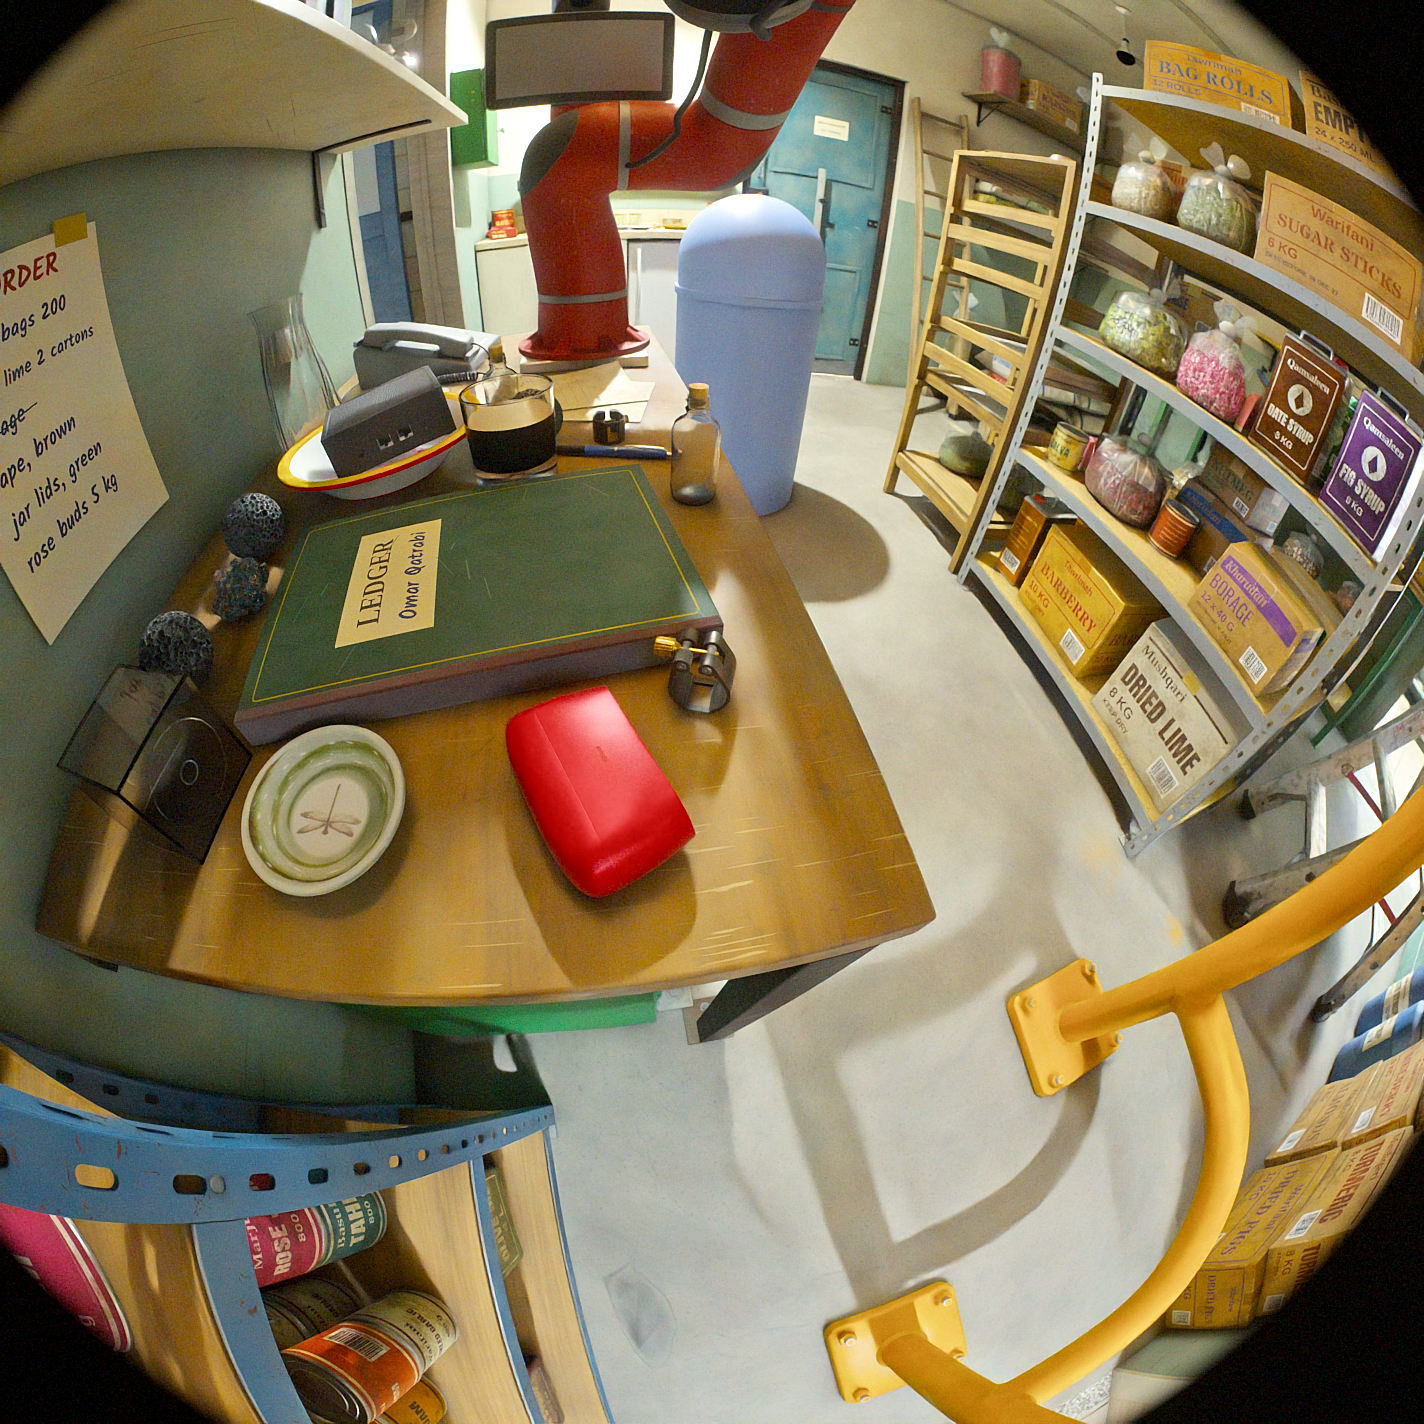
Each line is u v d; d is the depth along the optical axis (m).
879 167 2.019
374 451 0.415
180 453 0.366
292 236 0.482
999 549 1.802
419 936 0.208
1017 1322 0.302
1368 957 0.377
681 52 1.419
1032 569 1.336
